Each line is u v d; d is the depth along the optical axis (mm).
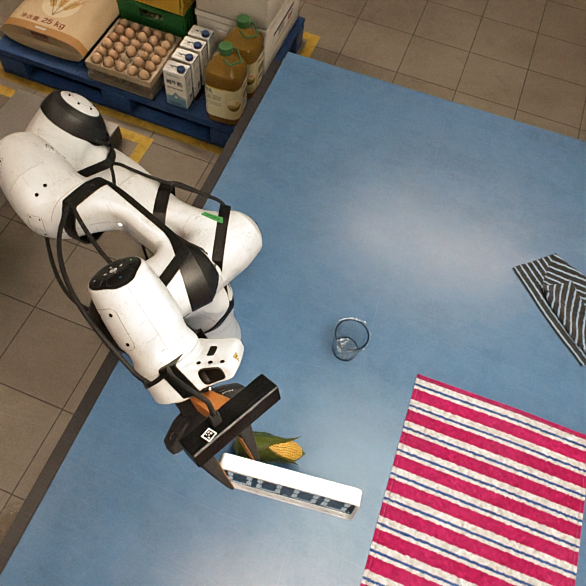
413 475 1173
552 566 1108
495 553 1113
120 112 2549
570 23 2999
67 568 1065
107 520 1107
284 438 1150
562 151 1614
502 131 1638
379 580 1080
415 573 1089
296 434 1203
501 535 1129
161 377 661
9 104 2411
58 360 1999
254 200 1480
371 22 2921
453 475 1178
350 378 1268
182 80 2253
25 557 1070
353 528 1124
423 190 1525
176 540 1097
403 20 2941
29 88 2586
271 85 1676
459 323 1346
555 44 2915
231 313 1143
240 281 1367
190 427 714
